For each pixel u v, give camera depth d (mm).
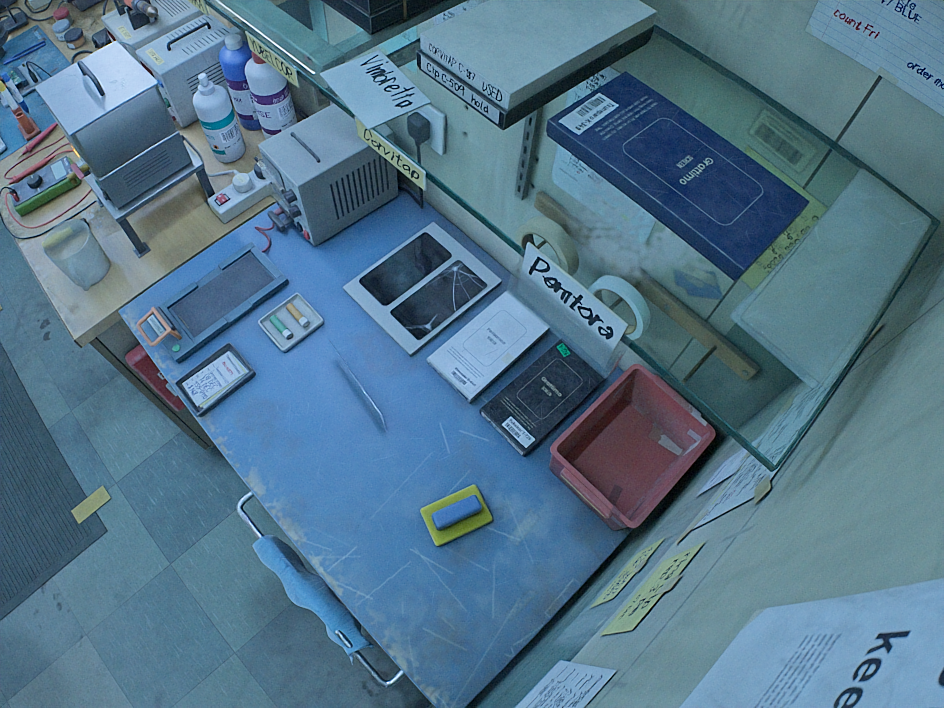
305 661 1449
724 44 493
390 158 442
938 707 105
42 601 1463
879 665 137
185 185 1171
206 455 1686
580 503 871
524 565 827
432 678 754
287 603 1513
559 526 854
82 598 1478
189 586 1516
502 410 913
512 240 393
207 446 1610
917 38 366
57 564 1511
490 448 904
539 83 424
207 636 1461
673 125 429
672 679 266
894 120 420
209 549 1565
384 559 823
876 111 427
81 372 1785
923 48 367
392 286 1015
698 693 225
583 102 435
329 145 953
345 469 880
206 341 958
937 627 127
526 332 976
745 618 252
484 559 829
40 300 1899
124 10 1250
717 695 209
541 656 663
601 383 953
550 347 987
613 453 903
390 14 485
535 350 984
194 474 1658
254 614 1495
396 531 842
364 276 1022
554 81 437
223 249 1052
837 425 370
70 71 899
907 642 134
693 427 858
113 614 1466
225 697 1395
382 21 485
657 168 407
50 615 1448
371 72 464
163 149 981
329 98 458
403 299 1006
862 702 131
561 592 811
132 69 899
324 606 825
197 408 908
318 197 964
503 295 1007
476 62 423
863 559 197
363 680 1436
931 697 110
